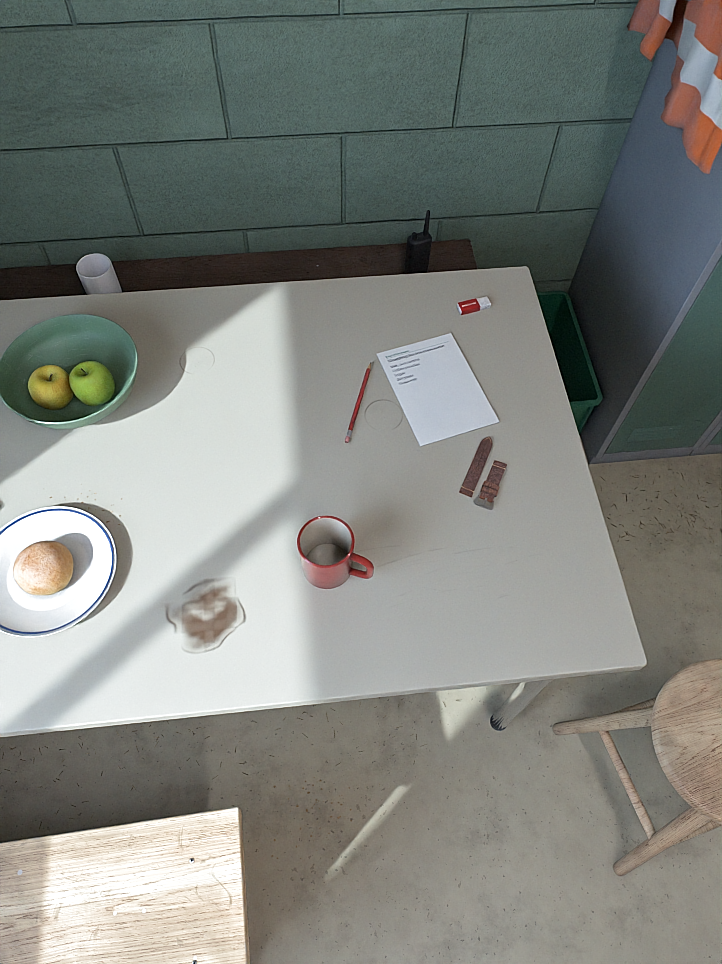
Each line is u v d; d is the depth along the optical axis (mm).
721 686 1319
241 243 1832
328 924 1508
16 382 1220
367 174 1693
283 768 1656
